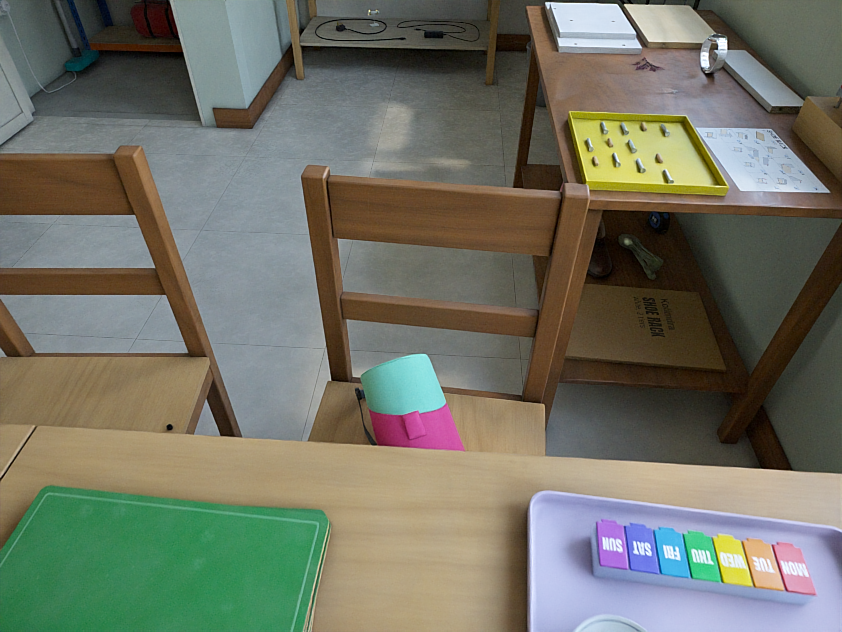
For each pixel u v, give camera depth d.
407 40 3.282
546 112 3.049
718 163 1.123
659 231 1.878
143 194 0.896
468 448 0.987
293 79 3.380
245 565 0.514
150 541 0.530
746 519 0.552
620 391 1.660
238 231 2.245
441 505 0.583
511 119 2.986
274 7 3.190
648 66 1.496
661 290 1.660
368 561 0.541
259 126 2.923
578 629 0.470
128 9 3.738
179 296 1.038
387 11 3.637
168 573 0.509
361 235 0.874
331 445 0.635
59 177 0.885
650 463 0.619
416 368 0.868
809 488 0.597
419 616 0.506
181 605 0.489
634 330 1.540
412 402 0.848
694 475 0.608
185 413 1.041
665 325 1.554
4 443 0.637
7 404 1.055
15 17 3.054
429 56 3.663
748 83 1.379
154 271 1.020
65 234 2.229
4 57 2.746
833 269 1.129
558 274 0.862
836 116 1.116
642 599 0.513
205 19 2.572
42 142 2.792
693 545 0.522
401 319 0.982
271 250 2.154
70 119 2.981
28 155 0.872
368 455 0.626
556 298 0.893
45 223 2.284
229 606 0.488
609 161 1.122
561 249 0.831
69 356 1.165
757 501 0.586
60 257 2.122
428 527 0.566
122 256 2.127
